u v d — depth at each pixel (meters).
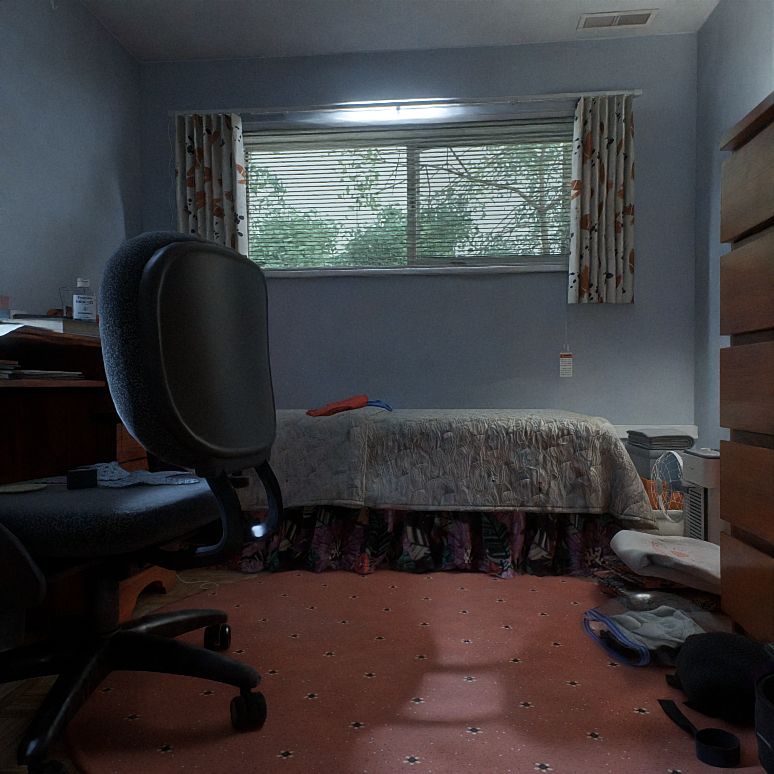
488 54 3.351
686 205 3.272
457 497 2.264
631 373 3.305
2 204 2.430
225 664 1.263
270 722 1.260
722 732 1.172
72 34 2.900
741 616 1.606
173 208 3.512
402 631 1.713
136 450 1.872
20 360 1.782
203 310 1.150
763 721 1.092
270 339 3.473
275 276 3.414
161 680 1.443
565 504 2.235
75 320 1.553
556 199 3.295
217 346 1.179
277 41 3.311
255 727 1.243
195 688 1.403
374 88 3.406
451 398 3.389
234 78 3.473
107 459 1.764
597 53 3.303
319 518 2.313
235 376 1.222
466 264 3.334
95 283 3.054
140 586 1.888
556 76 3.322
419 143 3.347
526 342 3.351
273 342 3.471
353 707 1.314
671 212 3.279
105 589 1.312
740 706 1.263
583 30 3.218
